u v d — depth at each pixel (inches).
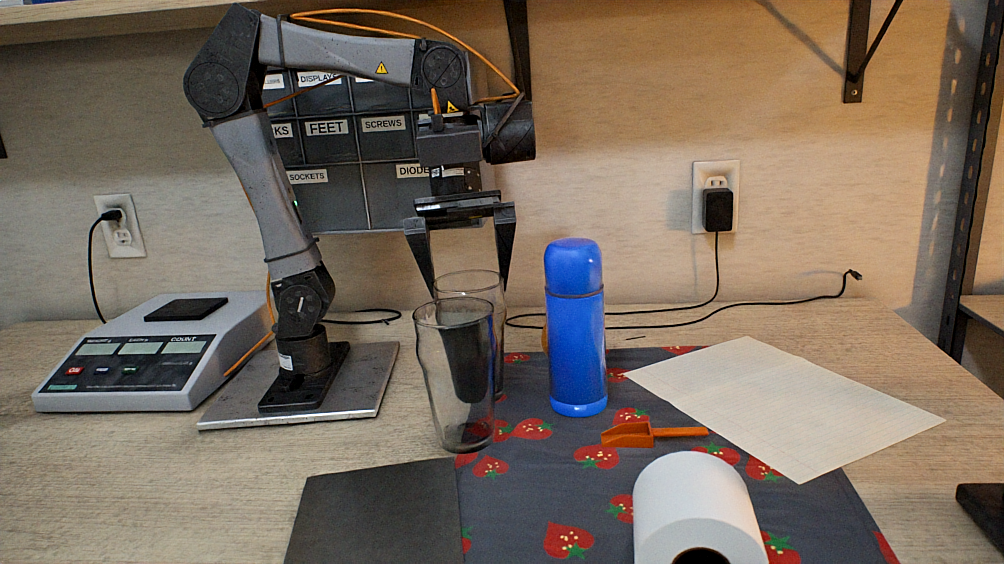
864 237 40.26
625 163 40.48
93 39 41.81
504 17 38.56
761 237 40.98
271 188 30.21
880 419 27.60
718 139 39.39
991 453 24.87
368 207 36.90
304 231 32.02
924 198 39.13
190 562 22.34
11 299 48.83
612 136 40.04
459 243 43.39
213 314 38.71
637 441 26.72
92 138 43.98
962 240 38.33
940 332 41.09
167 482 27.06
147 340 35.84
